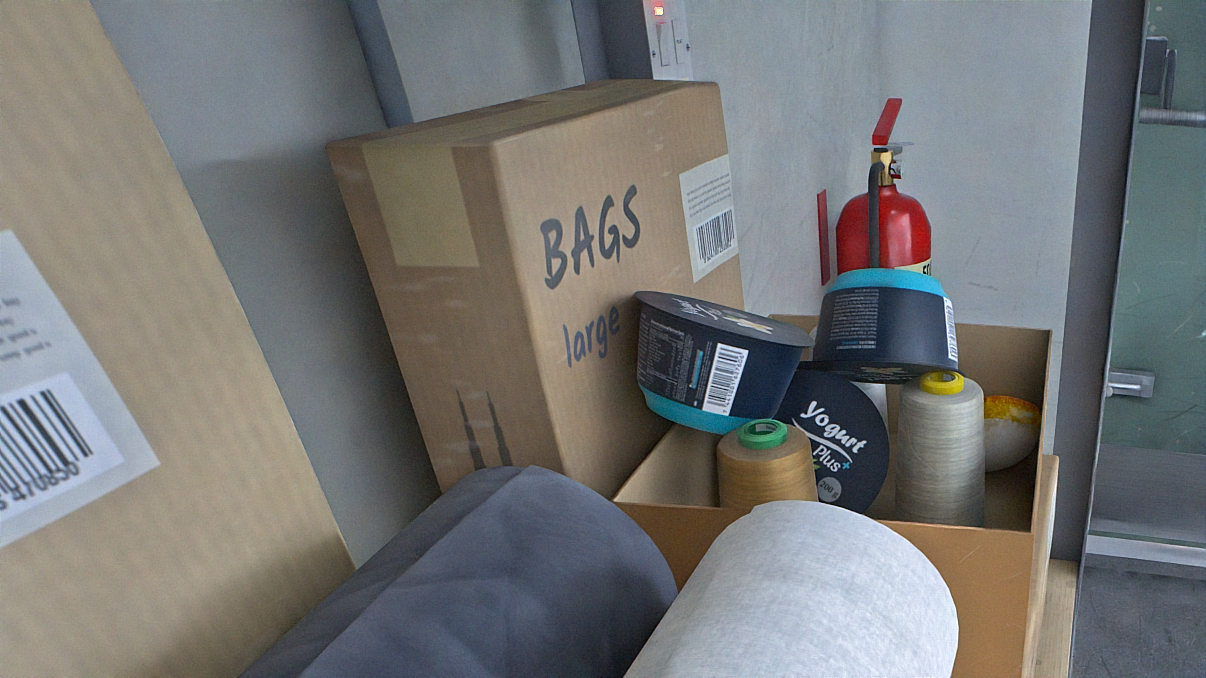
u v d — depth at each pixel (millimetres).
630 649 337
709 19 851
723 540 328
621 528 341
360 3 421
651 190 504
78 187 239
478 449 472
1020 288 1736
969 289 1755
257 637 318
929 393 538
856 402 573
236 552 304
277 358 433
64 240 237
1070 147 1550
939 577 338
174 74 364
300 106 423
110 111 244
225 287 283
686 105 524
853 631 282
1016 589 456
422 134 398
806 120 1183
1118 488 2109
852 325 530
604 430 503
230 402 292
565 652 301
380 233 402
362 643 254
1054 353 1810
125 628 267
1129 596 2033
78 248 240
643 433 548
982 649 484
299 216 432
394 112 453
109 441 255
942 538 443
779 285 1180
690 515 454
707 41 855
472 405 454
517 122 428
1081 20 1415
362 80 457
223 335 285
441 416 464
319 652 251
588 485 495
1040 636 749
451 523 306
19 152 226
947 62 1492
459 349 434
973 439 549
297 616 335
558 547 314
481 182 377
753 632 267
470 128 413
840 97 1318
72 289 240
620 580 333
